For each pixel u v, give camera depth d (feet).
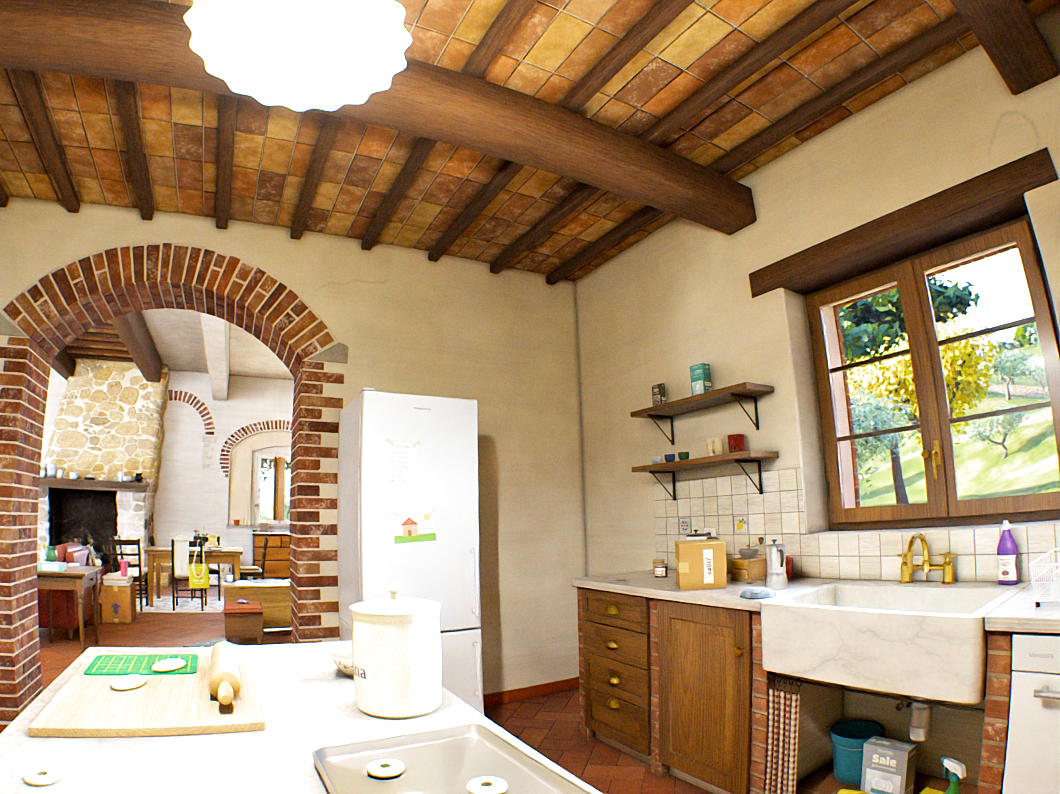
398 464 8.647
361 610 2.976
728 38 6.015
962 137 5.784
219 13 2.527
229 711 2.609
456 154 8.547
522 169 9.065
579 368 13.547
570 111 7.185
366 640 2.930
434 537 8.754
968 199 5.788
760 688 6.165
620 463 11.963
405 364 11.362
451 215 10.506
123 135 6.879
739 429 9.198
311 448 10.134
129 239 8.820
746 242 9.187
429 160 8.670
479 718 2.909
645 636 7.994
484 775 2.174
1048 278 4.978
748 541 8.809
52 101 5.762
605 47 6.300
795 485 8.102
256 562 30.379
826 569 7.488
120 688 2.646
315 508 9.998
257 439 33.504
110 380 27.499
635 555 11.323
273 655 4.099
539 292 13.329
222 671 2.793
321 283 10.690
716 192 8.521
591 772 7.782
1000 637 3.882
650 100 7.320
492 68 6.647
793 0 5.279
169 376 30.818
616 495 12.010
